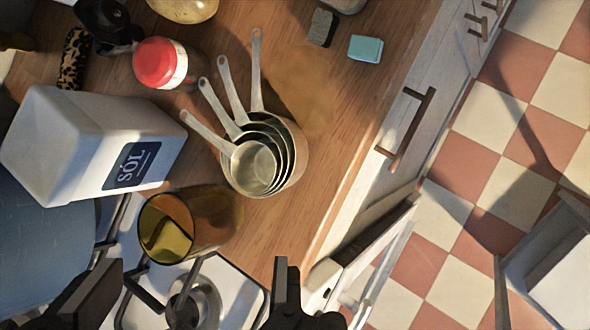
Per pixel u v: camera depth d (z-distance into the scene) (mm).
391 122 527
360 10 399
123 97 437
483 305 1211
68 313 131
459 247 1239
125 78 489
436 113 905
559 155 1165
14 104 582
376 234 762
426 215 1274
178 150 453
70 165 340
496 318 792
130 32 453
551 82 1179
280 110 421
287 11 424
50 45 530
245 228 429
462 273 1234
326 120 405
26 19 546
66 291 144
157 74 396
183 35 464
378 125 413
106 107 395
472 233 1229
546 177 1174
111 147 368
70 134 340
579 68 1158
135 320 533
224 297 492
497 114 1221
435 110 870
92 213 497
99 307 148
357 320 578
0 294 411
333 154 402
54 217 454
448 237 1251
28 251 426
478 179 1230
